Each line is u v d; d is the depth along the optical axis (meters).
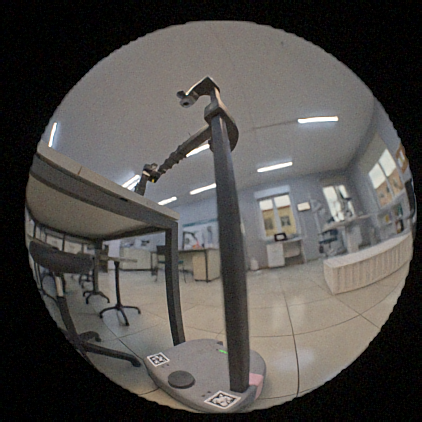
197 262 2.681
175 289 0.503
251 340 0.484
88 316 0.402
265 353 0.350
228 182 0.251
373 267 0.518
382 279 0.385
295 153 3.061
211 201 5.420
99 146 2.014
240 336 0.156
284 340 0.413
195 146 0.502
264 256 3.976
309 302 0.771
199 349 0.295
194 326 0.687
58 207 0.304
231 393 0.090
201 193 5.142
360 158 2.241
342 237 2.996
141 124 1.928
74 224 0.574
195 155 3.120
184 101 0.466
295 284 1.411
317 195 3.723
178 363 0.207
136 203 0.420
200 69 1.118
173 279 0.511
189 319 0.796
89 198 0.241
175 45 0.578
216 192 0.261
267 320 0.684
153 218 0.484
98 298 0.794
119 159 2.669
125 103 1.348
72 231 0.775
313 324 0.457
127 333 0.436
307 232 3.595
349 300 0.494
